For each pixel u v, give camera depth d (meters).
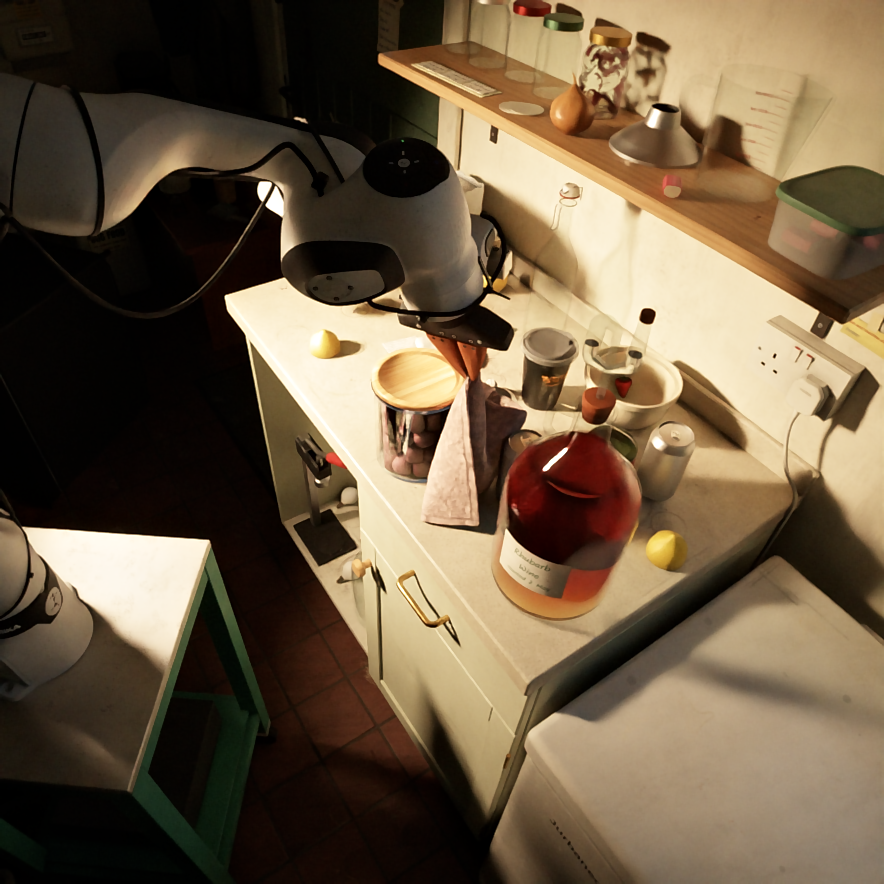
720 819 0.772
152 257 3.170
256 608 1.896
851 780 0.807
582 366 1.279
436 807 1.549
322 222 0.580
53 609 0.866
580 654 0.878
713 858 0.742
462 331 0.752
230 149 0.608
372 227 0.572
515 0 1.199
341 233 0.580
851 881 0.727
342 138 0.629
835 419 0.988
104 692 0.897
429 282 0.638
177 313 2.862
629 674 0.899
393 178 0.547
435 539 0.980
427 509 0.996
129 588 1.012
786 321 0.988
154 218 2.724
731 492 1.071
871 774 0.813
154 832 0.947
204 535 2.062
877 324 0.882
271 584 1.951
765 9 0.846
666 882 0.724
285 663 1.783
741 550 1.048
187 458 2.281
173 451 2.301
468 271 0.648
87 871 1.238
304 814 1.524
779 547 1.170
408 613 1.203
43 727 0.858
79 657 0.927
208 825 1.301
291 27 1.960
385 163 0.553
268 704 1.702
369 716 1.694
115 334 2.157
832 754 0.830
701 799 0.788
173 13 2.416
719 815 0.776
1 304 1.813
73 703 0.883
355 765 1.607
